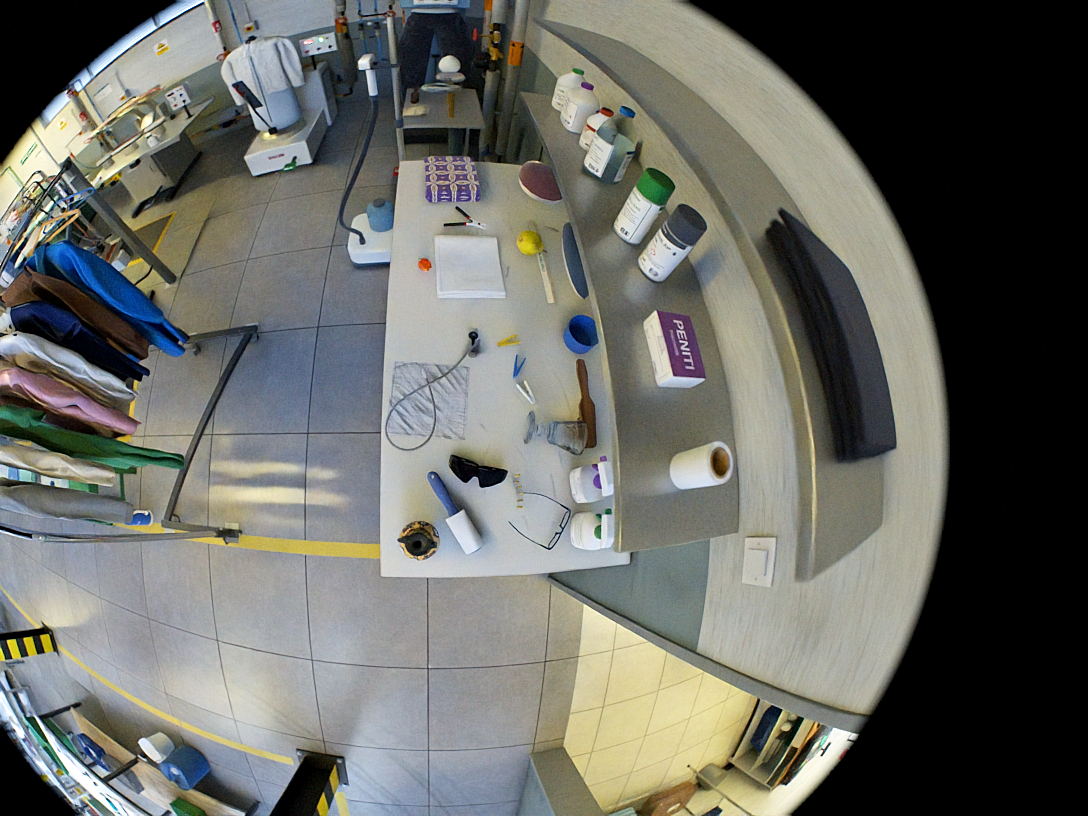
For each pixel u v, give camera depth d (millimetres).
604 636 1659
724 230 440
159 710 1520
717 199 204
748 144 238
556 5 449
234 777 1440
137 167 1706
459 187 1069
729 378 530
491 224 1100
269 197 2164
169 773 1101
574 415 987
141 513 1665
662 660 1613
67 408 623
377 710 1600
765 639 346
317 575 1732
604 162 552
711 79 194
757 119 169
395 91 905
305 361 1917
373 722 1585
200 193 2236
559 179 617
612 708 1569
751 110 164
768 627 349
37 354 462
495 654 1658
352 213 2101
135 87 927
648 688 1582
